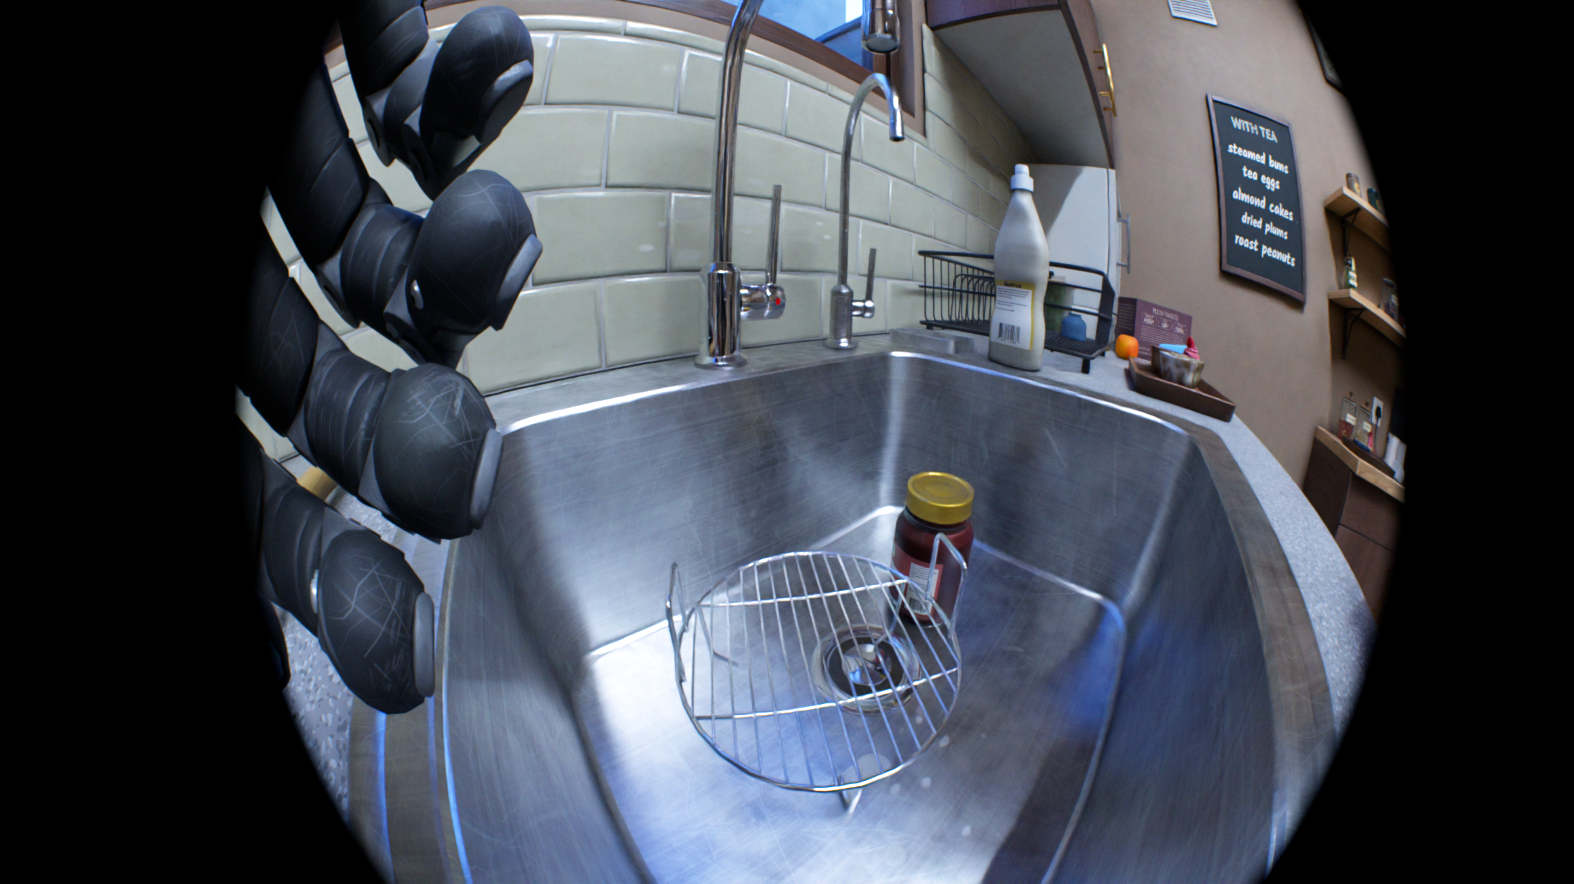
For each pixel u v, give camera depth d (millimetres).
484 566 121
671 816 151
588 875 60
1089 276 878
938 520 291
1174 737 81
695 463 311
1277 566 65
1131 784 95
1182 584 159
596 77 259
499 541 167
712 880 120
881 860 138
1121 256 1104
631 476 271
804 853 143
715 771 187
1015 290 424
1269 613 51
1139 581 268
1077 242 884
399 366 180
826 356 422
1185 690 93
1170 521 238
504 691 86
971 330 564
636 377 316
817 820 163
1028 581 359
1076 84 615
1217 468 162
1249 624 60
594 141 281
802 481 400
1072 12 400
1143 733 116
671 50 303
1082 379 416
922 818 160
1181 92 690
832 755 206
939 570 293
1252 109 423
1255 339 691
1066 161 1113
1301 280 444
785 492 386
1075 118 780
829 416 416
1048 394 355
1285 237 474
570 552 238
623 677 240
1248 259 650
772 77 398
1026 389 373
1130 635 248
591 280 318
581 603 245
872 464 481
